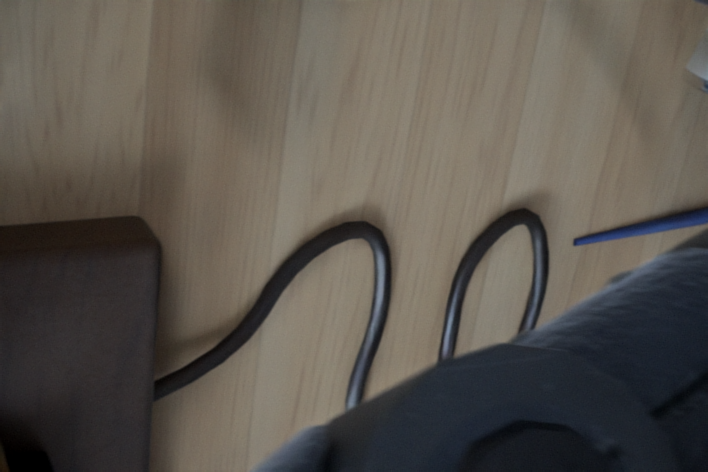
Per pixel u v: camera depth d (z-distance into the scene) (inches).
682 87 14.98
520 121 13.78
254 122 11.89
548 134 14.13
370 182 13.07
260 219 12.54
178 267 12.30
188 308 12.64
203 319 12.82
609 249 15.84
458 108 13.19
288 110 12.03
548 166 14.41
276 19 11.41
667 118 15.13
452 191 13.78
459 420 2.27
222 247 12.47
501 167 14.00
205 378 13.26
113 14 10.50
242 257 12.67
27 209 11.04
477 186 13.95
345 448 2.40
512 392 2.33
